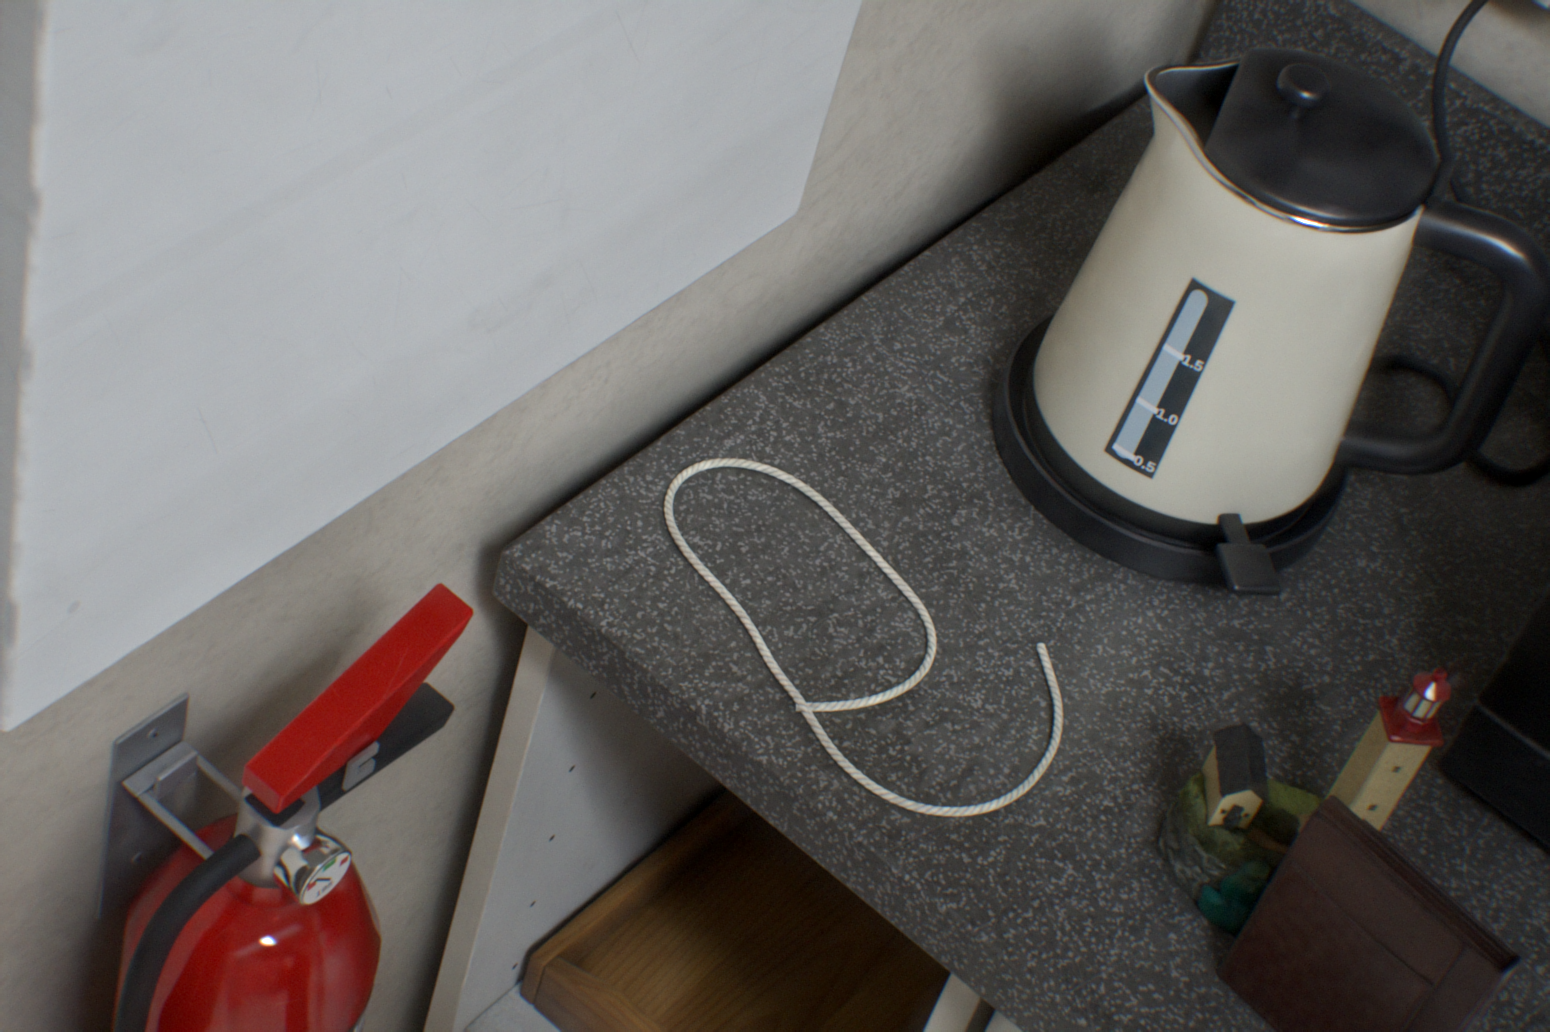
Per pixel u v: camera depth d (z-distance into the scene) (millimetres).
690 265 999
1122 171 1661
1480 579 1502
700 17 890
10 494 756
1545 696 1327
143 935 1193
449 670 1469
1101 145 1672
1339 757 1399
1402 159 1350
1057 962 1282
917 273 1565
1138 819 1346
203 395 794
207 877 1189
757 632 1366
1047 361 1461
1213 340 1368
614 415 1434
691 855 1811
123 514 800
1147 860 1331
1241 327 1361
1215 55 1737
